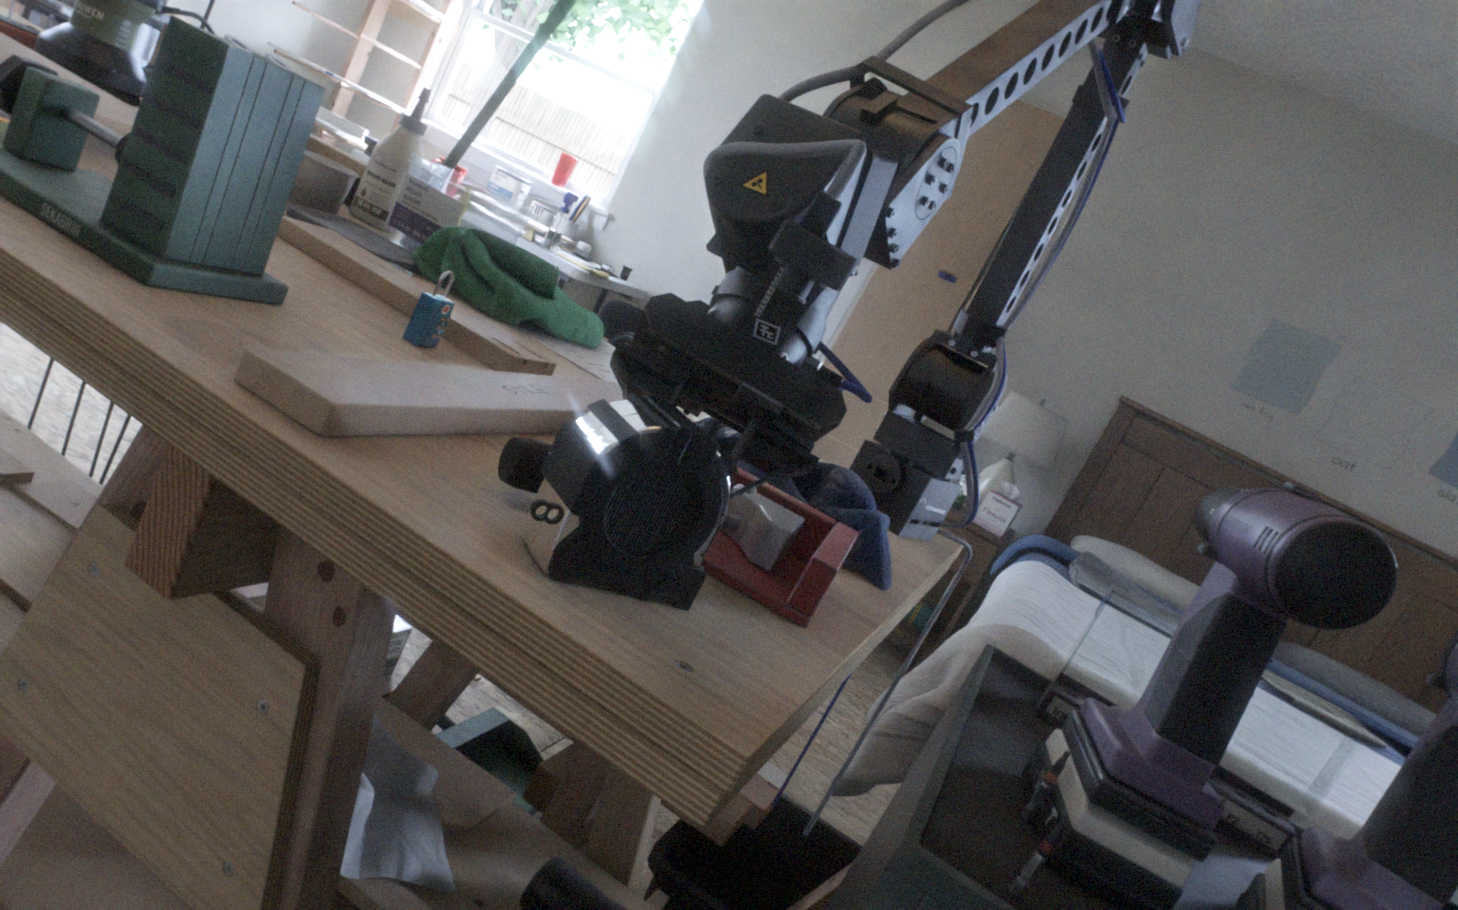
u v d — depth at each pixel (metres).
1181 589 3.025
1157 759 0.514
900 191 0.499
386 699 1.245
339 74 4.674
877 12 3.771
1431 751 0.489
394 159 1.201
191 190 0.571
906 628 3.408
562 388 0.752
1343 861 0.516
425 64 4.309
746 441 0.487
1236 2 2.943
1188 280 3.420
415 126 1.202
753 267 0.489
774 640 0.506
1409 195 3.178
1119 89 0.831
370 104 4.634
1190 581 3.400
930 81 0.579
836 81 0.556
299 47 4.410
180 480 0.497
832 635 0.558
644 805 1.117
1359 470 3.255
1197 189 3.399
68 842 0.805
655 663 0.411
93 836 0.822
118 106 0.909
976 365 0.913
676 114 4.082
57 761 0.588
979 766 0.614
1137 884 0.514
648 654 0.416
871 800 2.351
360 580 0.434
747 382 0.470
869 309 3.684
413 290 0.842
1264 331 3.341
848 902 0.587
